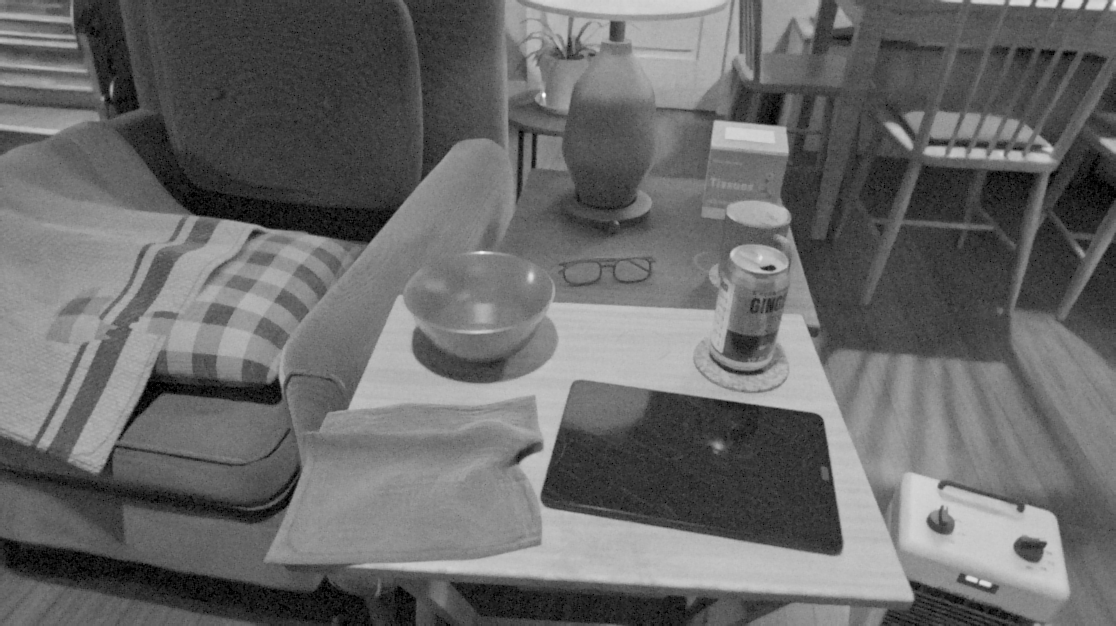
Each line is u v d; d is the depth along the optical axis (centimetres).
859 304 206.2
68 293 105.2
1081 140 208.7
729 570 55.7
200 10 126.5
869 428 163.3
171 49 131.1
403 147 133.1
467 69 132.6
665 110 343.8
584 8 91.0
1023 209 261.5
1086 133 199.9
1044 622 91.9
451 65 132.7
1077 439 161.9
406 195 137.2
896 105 205.4
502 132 140.5
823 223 234.6
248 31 126.3
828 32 265.1
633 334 81.2
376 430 67.1
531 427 67.7
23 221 107.0
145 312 100.2
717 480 62.2
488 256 80.9
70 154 125.4
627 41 106.0
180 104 135.5
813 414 69.5
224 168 139.6
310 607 123.0
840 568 56.1
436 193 116.6
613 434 66.6
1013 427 164.7
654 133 111.1
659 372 75.7
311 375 83.4
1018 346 191.0
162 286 102.2
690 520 58.5
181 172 150.9
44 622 119.6
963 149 184.4
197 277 102.5
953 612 101.5
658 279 102.7
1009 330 197.1
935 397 172.8
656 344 79.8
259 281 107.2
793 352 79.1
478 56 131.9
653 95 109.0
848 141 218.6
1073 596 128.3
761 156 111.7
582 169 111.2
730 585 54.7
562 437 66.1
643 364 76.7
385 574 55.8
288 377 84.0
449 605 88.0
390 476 61.6
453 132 138.1
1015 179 284.3
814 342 190.3
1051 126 285.6
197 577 127.3
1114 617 125.0
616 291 99.8
